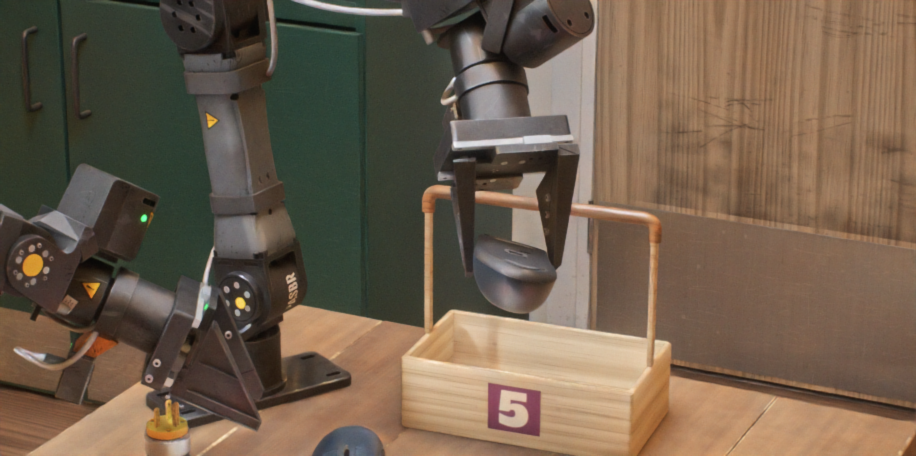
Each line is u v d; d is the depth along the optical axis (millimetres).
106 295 1859
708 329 4006
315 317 2308
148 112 3634
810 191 3841
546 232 1848
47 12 3656
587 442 1997
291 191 3566
